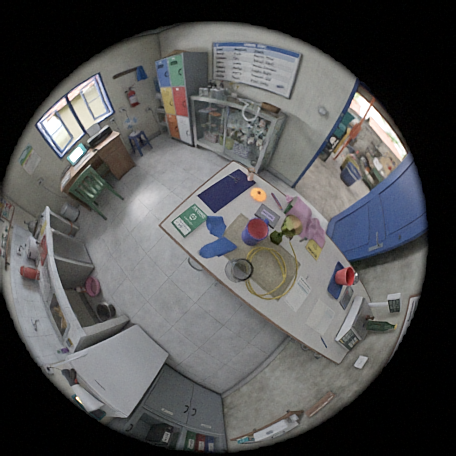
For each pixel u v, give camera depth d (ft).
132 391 1.079
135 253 4.780
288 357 2.773
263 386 2.234
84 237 4.959
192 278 4.545
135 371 1.787
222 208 2.045
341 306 1.500
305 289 1.658
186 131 5.625
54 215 3.188
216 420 1.172
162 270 4.611
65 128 2.137
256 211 1.983
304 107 2.221
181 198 5.497
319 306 1.545
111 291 4.270
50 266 1.876
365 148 6.442
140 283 4.439
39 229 2.103
